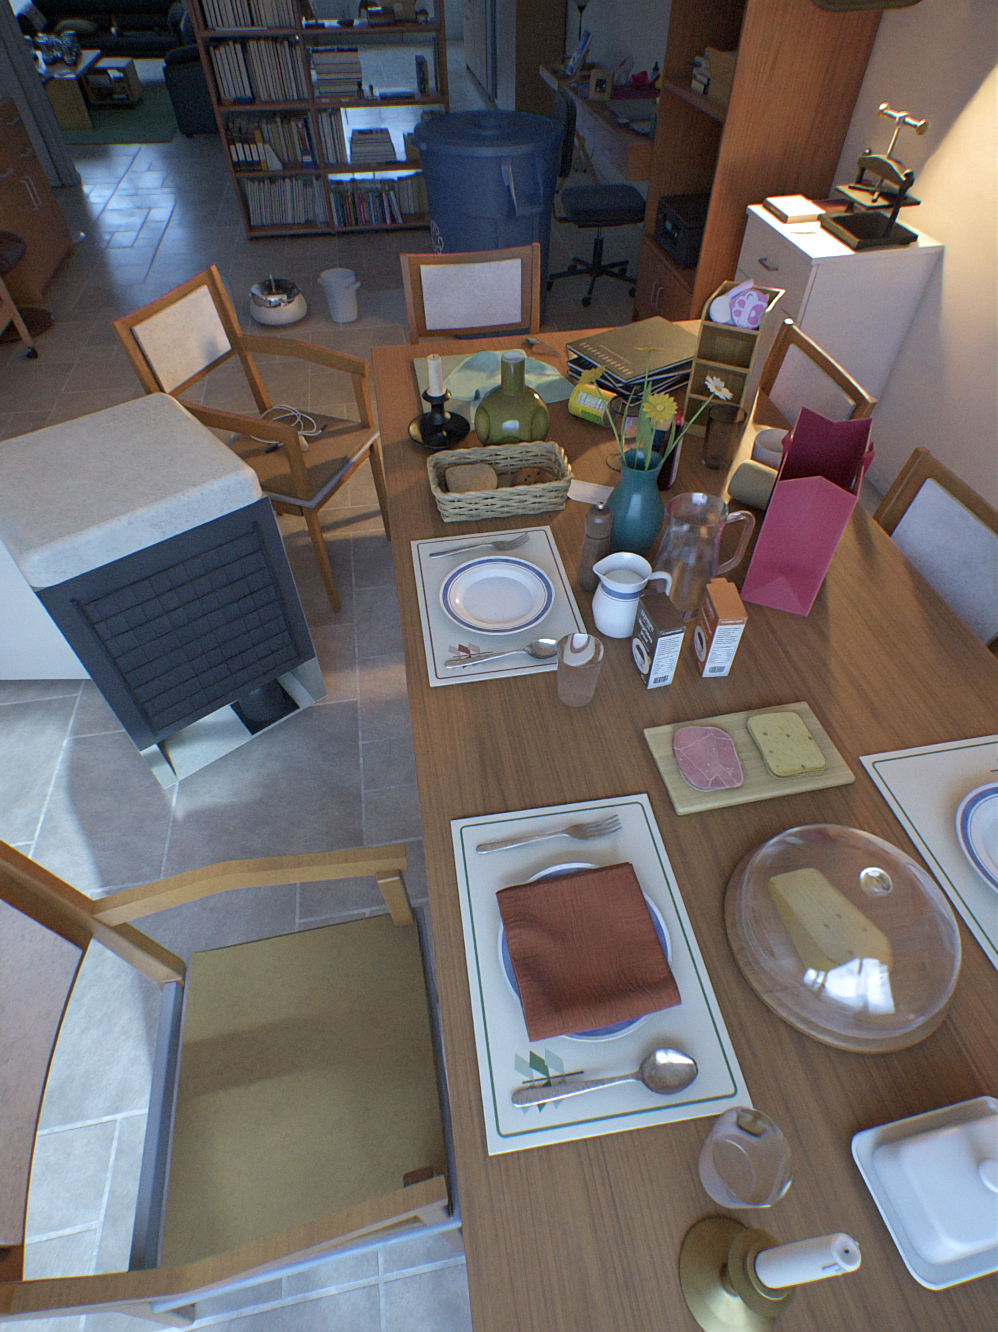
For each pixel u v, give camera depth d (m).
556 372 1.921
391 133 6.779
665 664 1.134
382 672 2.219
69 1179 1.370
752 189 2.879
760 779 1.036
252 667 1.864
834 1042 0.803
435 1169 0.986
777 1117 0.769
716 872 0.955
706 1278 0.675
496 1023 0.827
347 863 1.060
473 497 1.429
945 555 1.412
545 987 0.833
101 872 1.782
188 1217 0.957
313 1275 1.272
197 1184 0.980
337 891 1.739
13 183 3.969
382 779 1.954
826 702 1.149
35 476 1.525
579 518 1.486
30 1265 1.290
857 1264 0.439
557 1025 0.796
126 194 5.534
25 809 1.906
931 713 1.132
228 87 4.362
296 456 1.975
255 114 6.219
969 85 2.240
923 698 1.153
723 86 2.776
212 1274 0.748
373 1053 1.082
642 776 1.057
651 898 0.926
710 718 1.111
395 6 4.257
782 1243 0.701
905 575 1.354
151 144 6.518
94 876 1.775
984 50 2.178
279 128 4.583
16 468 1.546
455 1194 0.984
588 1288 0.680
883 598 1.312
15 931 0.884
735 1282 0.587
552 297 4.183
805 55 2.600
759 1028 0.827
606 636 1.254
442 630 1.261
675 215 3.303
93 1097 1.458
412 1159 0.994
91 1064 1.497
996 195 2.186
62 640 2.050
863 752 1.083
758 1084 0.789
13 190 3.956
